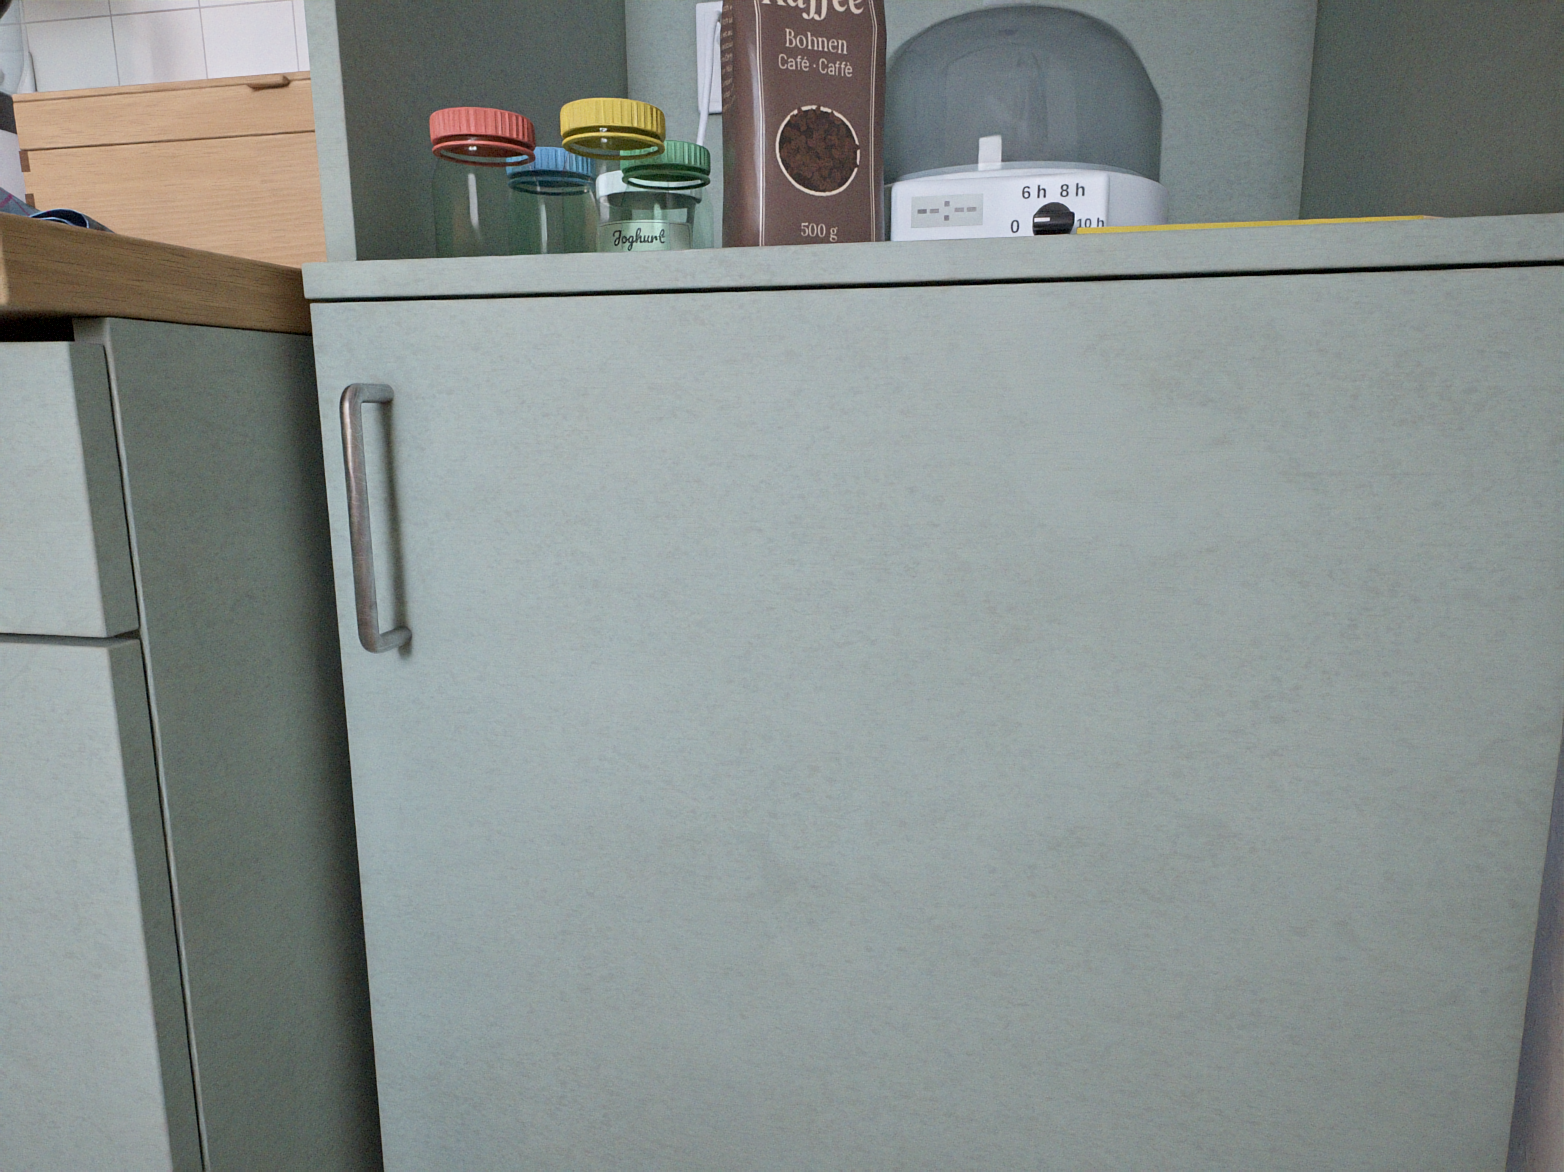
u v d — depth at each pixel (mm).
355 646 554
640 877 542
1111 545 461
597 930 554
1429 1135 478
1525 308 411
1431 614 438
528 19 715
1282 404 436
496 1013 577
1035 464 462
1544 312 410
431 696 550
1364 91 666
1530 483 422
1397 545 436
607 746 533
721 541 500
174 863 470
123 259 432
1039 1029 510
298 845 552
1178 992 491
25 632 440
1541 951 476
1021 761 488
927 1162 536
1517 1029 461
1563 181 422
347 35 524
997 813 495
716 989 545
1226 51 798
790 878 524
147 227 735
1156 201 612
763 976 537
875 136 556
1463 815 450
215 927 496
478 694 543
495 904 564
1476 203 499
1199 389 442
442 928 575
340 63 519
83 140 734
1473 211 502
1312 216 770
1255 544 448
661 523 505
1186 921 484
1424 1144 479
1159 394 446
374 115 547
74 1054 477
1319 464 437
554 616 526
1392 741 451
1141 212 600
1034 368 455
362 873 580
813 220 547
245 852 513
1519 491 423
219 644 492
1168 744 472
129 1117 477
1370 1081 480
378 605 547
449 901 571
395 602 544
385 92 556
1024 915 501
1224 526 450
